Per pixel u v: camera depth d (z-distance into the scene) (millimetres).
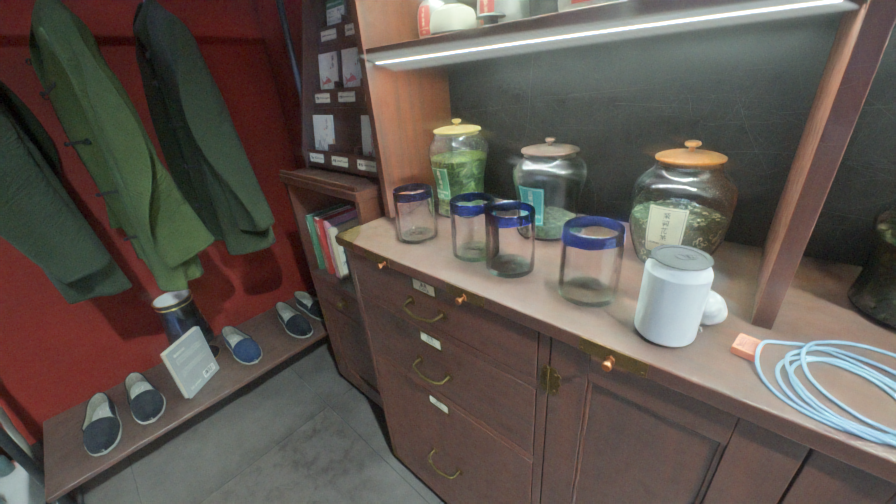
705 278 359
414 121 842
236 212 1030
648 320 402
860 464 290
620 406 460
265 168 1573
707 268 356
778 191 552
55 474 990
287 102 1507
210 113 885
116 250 1253
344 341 1310
